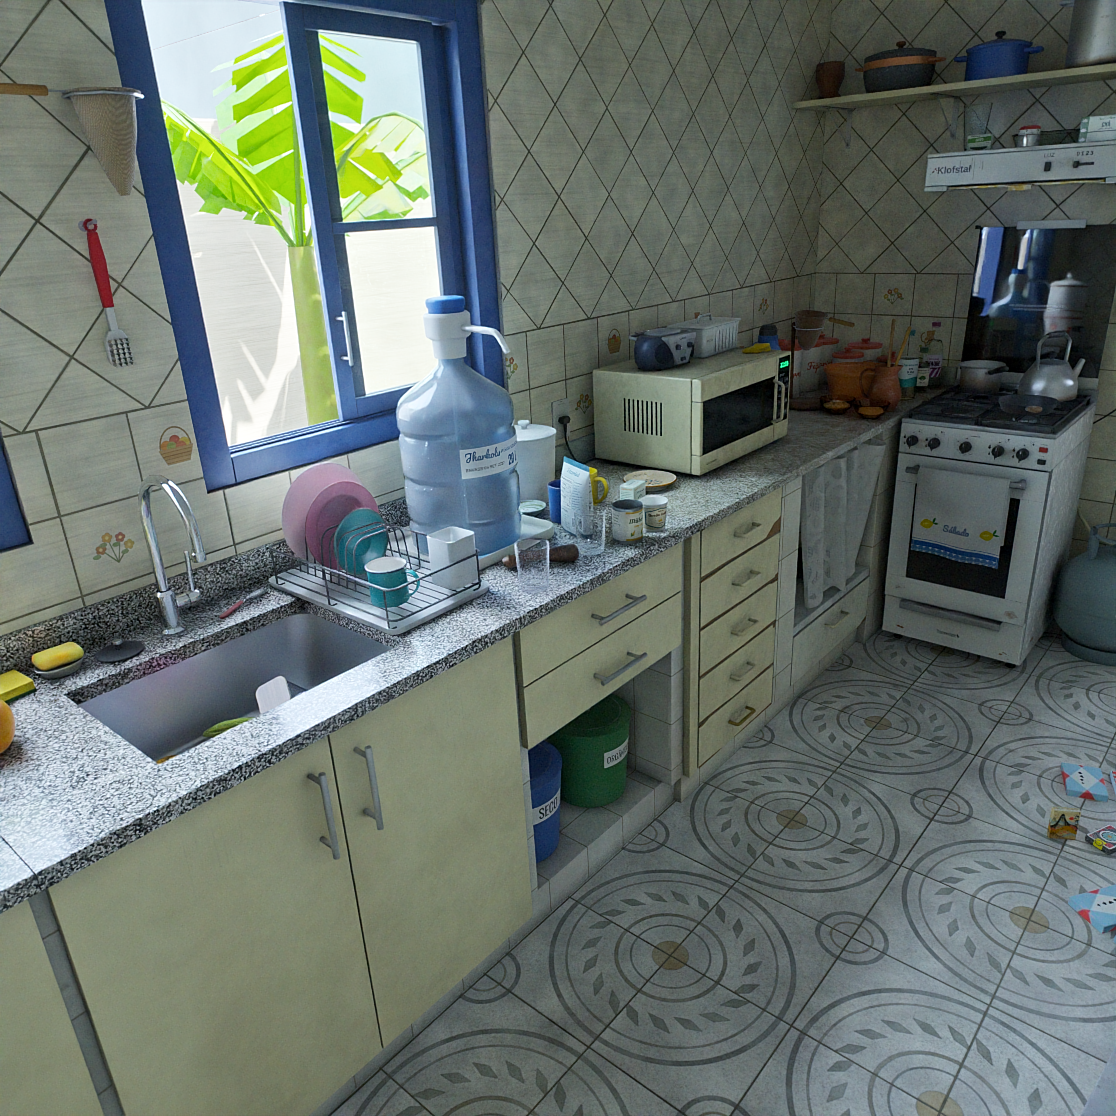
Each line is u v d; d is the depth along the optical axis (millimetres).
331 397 4388
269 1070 1510
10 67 1419
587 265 2592
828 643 3087
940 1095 1690
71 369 1583
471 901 1842
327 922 1540
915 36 3197
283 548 1979
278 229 4099
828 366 3355
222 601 1866
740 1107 1688
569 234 2505
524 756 1908
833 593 3061
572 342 2614
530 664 1825
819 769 2660
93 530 1672
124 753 1345
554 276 2494
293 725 1395
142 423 1700
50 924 1179
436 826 1707
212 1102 1430
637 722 2470
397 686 1512
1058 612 3200
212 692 1746
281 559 1981
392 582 1706
